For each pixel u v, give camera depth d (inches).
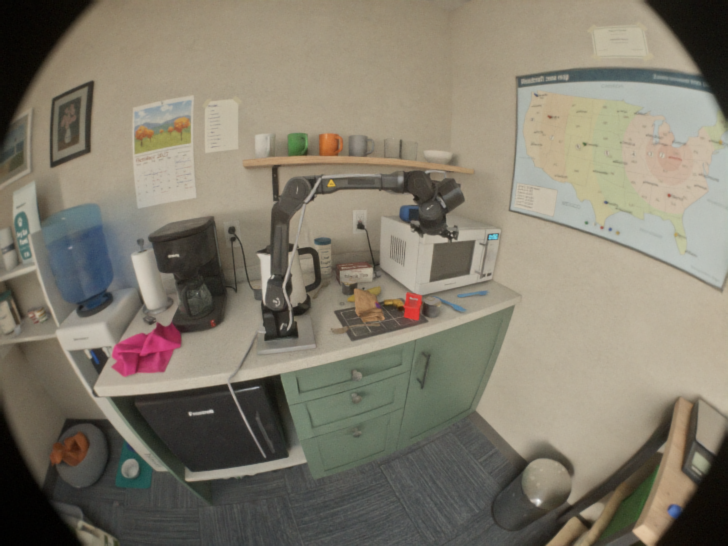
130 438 26.80
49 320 20.89
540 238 34.10
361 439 36.77
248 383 25.84
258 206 38.29
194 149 30.18
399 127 42.73
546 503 21.29
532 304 37.09
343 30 30.84
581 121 22.36
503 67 30.68
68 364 27.41
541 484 24.15
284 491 36.35
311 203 41.93
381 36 33.58
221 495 32.37
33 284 19.43
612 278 23.61
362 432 35.96
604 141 20.32
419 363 33.93
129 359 18.86
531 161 32.09
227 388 24.62
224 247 38.19
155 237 20.79
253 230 39.39
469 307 34.93
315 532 29.23
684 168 11.14
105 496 19.85
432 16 34.34
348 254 47.73
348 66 34.37
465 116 42.52
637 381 19.43
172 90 24.42
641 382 18.81
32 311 17.77
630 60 11.89
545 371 34.92
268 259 29.08
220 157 32.59
